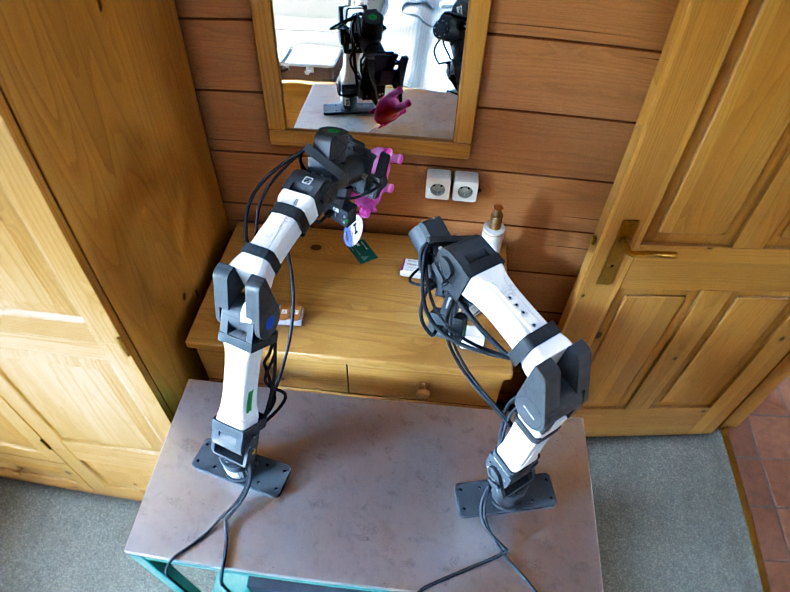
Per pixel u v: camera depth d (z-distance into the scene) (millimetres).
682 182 1160
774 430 2090
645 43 1075
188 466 1092
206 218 1405
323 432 1155
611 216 1226
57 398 1278
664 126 1046
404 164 1374
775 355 1660
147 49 1013
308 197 927
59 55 763
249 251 870
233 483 1072
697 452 2025
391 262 1458
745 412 2010
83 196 871
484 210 1457
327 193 958
